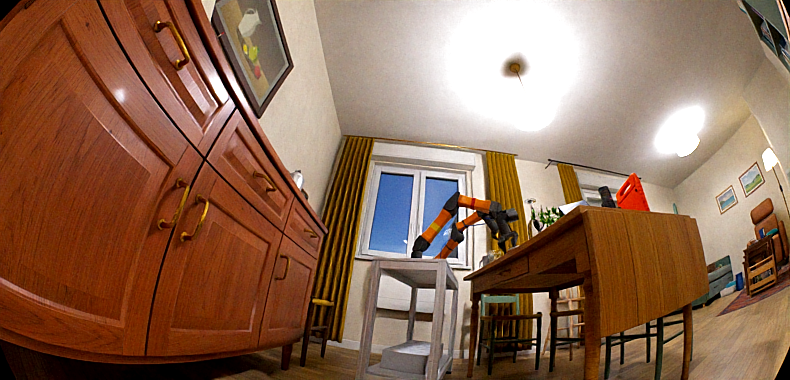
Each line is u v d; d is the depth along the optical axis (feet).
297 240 3.330
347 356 5.284
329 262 7.300
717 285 3.076
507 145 9.591
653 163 8.239
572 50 5.296
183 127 1.174
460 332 6.691
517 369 4.291
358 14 5.630
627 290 1.299
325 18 5.754
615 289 1.322
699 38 2.392
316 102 7.081
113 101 0.595
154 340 0.796
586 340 1.419
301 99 6.018
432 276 4.631
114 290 0.601
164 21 0.762
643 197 2.013
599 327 1.201
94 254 0.507
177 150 1.150
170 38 0.858
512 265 3.357
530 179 9.719
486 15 5.170
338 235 7.801
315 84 6.751
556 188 9.498
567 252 2.091
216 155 1.563
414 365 2.976
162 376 1.133
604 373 2.241
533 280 3.227
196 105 1.262
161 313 0.927
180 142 1.168
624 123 6.908
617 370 2.301
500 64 6.430
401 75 7.396
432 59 6.720
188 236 1.230
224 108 1.566
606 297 1.301
